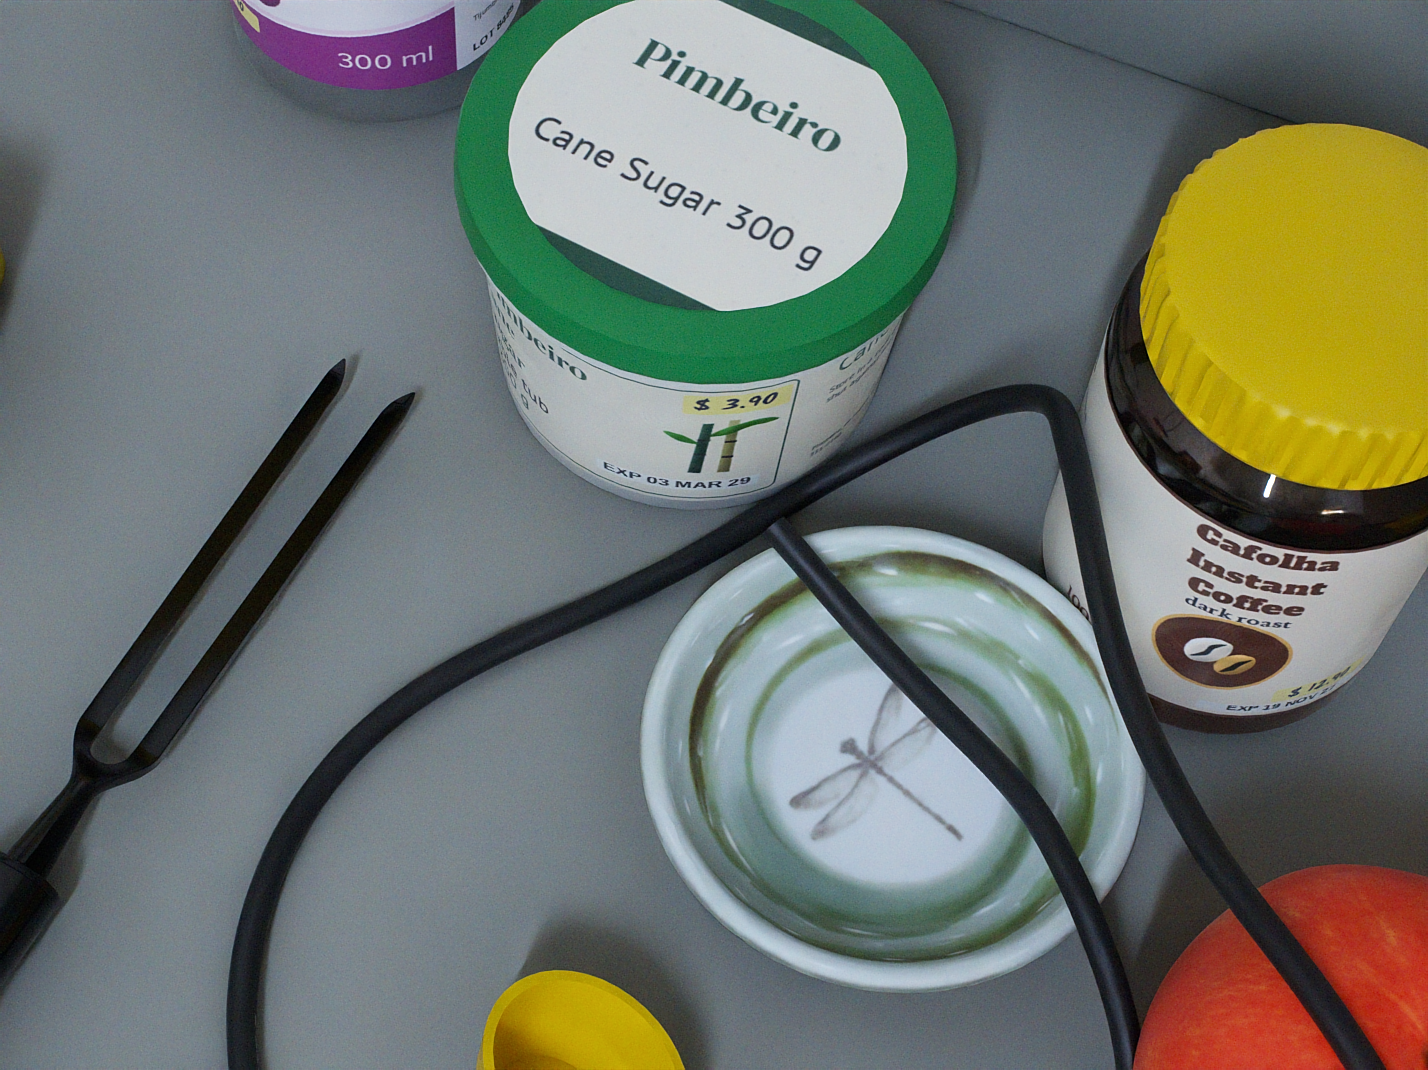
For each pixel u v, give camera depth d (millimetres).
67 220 570
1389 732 530
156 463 541
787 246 492
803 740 511
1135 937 504
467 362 559
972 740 495
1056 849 481
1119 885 509
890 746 511
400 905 498
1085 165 596
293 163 581
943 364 566
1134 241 586
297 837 498
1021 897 494
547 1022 474
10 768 506
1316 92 592
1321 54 582
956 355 568
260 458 544
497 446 549
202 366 554
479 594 531
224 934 493
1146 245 586
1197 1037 429
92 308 559
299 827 499
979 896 496
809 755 509
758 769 507
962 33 612
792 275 488
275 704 516
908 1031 492
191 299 562
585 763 515
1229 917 451
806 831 501
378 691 519
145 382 551
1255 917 427
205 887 497
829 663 519
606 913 500
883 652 504
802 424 519
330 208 576
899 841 502
